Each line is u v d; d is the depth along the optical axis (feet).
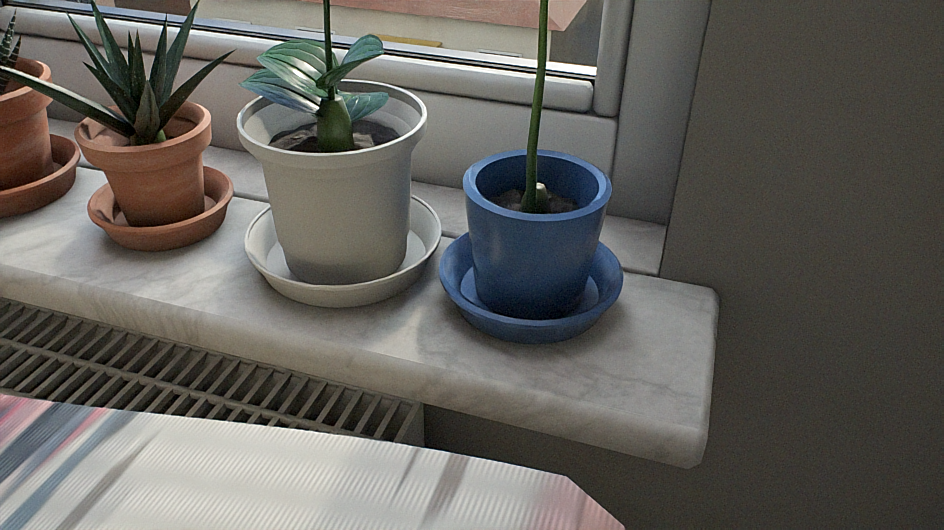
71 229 1.722
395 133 1.534
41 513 0.659
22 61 1.815
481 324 1.411
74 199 1.834
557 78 1.728
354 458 0.661
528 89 1.723
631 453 1.297
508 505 0.604
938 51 1.228
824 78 1.305
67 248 1.657
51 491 0.682
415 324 1.459
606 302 1.399
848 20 1.245
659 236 1.738
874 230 1.422
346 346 1.404
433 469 0.641
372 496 0.622
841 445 1.717
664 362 1.380
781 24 1.280
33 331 2.143
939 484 1.690
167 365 2.021
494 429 2.053
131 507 0.647
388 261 1.538
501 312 1.442
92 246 1.665
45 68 1.768
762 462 1.818
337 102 1.417
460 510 0.602
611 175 1.777
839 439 1.709
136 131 1.554
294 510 0.618
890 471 1.713
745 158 1.425
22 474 0.708
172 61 1.682
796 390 1.674
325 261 1.473
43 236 1.696
